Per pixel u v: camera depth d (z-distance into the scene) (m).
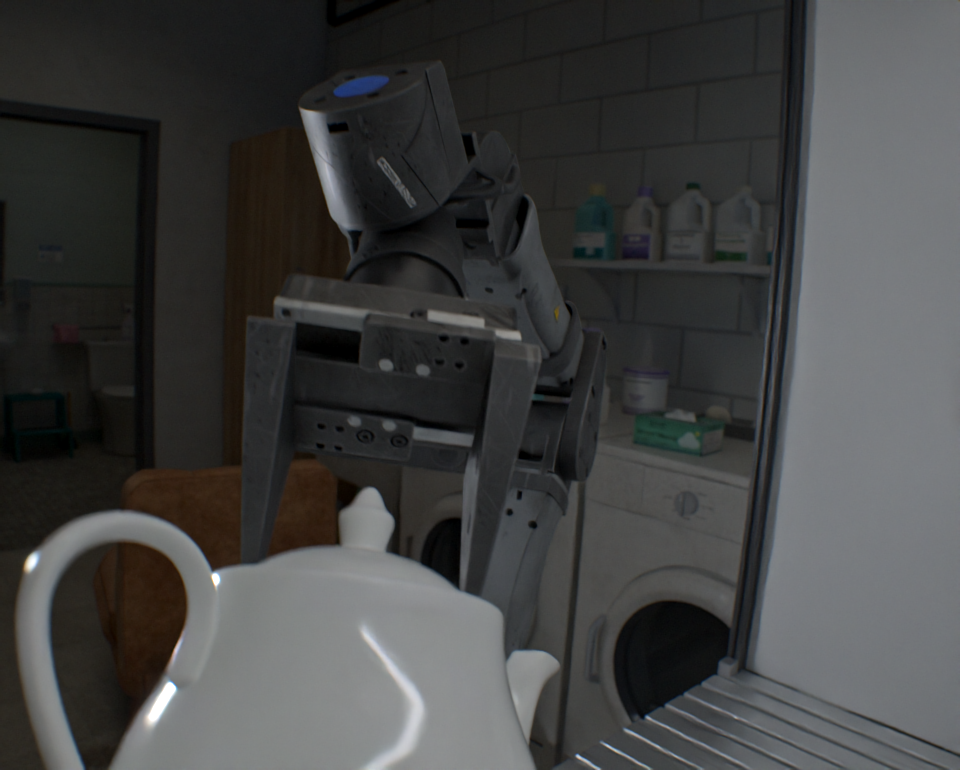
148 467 3.656
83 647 2.494
